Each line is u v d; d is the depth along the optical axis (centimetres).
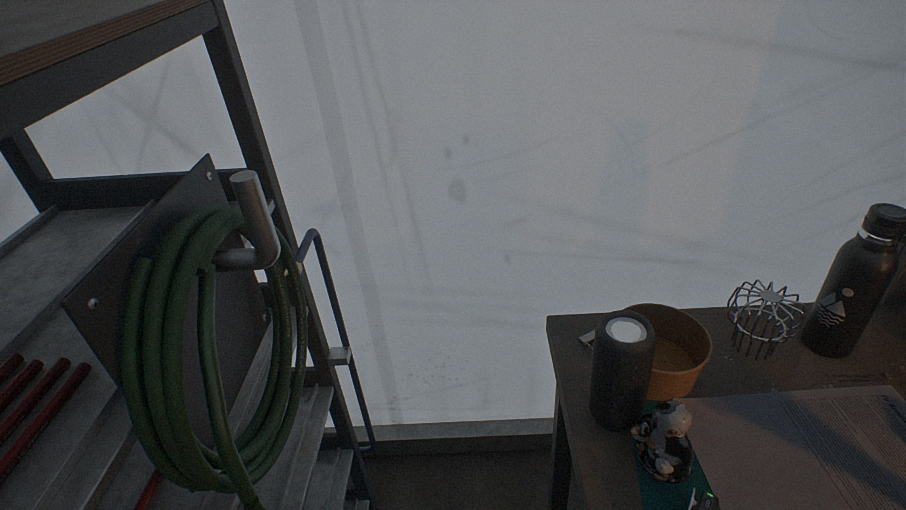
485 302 139.4
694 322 79.0
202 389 53.6
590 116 108.7
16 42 36.7
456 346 149.0
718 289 137.2
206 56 100.8
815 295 138.5
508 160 114.4
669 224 124.7
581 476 66.8
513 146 112.4
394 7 96.3
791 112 108.7
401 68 102.7
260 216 46.4
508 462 165.7
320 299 138.1
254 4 95.6
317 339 94.6
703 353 76.7
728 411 73.4
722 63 102.7
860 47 100.7
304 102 106.6
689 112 108.8
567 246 128.3
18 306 58.9
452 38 99.5
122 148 111.9
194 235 46.1
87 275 38.9
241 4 95.5
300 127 109.7
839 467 65.5
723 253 129.9
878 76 104.1
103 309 40.2
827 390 75.4
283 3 95.4
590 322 90.4
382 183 117.6
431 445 165.7
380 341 147.4
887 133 111.3
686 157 114.4
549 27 98.7
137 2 50.9
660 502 63.3
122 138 110.5
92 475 40.2
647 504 63.2
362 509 125.5
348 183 117.5
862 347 81.9
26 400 45.6
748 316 83.8
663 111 108.6
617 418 69.2
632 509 62.9
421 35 99.2
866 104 107.5
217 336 57.2
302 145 112.1
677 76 104.3
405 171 116.1
